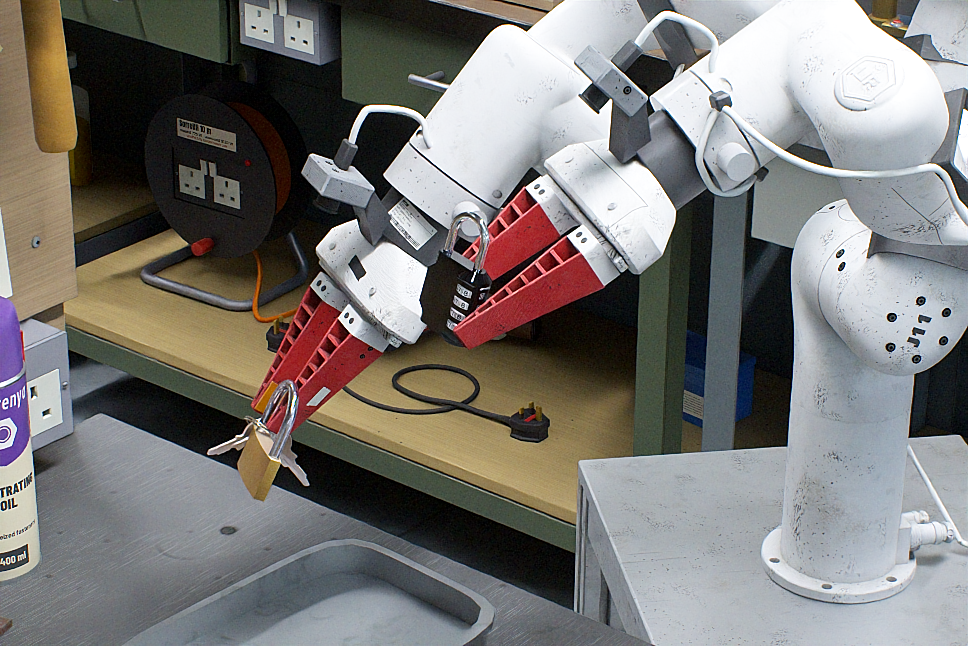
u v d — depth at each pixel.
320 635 1.658
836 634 1.876
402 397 3.503
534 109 1.552
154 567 1.747
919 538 1.952
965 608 1.913
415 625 1.671
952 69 1.765
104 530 1.795
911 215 1.439
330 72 4.014
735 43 1.449
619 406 3.483
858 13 1.434
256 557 1.761
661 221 1.427
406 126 3.945
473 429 3.414
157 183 3.849
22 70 1.775
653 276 2.969
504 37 1.557
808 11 1.438
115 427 1.945
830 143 1.397
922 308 1.749
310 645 1.647
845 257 1.796
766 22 1.448
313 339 1.619
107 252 4.115
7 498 1.697
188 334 3.692
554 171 1.485
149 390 4.006
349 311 1.581
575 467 3.314
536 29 1.664
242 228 3.772
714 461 2.133
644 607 1.910
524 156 1.567
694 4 1.645
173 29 3.343
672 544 2.000
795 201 2.710
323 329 1.618
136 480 1.865
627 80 1.411
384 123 3.974
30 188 1.814
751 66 1.433
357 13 3.111
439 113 1.569
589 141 1.581
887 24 2.839
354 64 3.145
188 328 3.711
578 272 1.426
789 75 1.425
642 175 1.435
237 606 1.674
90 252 4.083
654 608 1.909
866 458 1.880
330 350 1.596
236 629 1.665
